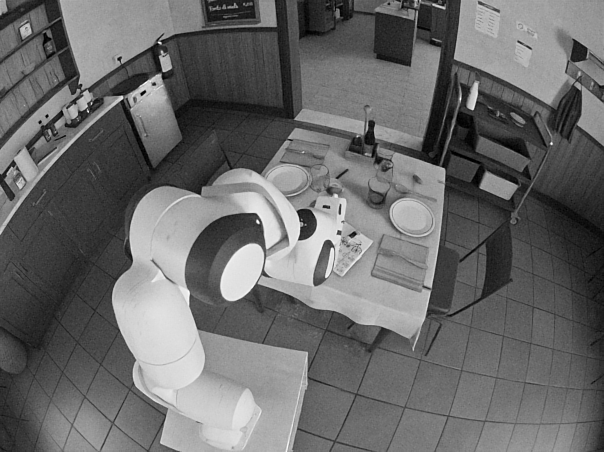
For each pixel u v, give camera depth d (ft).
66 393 4.510
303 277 2.228
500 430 3.602
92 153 5.759
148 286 1.044
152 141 7.795
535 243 6.128
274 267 2.313
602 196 4.912
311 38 15.623
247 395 1.558
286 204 1.508
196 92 10.160
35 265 4.826
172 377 1.209
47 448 3.417
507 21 3.725
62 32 3.747
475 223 6.673
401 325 3.233
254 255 1.049
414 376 4.741
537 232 6.332
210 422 1.433
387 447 3.978
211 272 0.948
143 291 1.024
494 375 4.401
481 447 3.503
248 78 8.882
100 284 6.263
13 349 4.284
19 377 4.467
